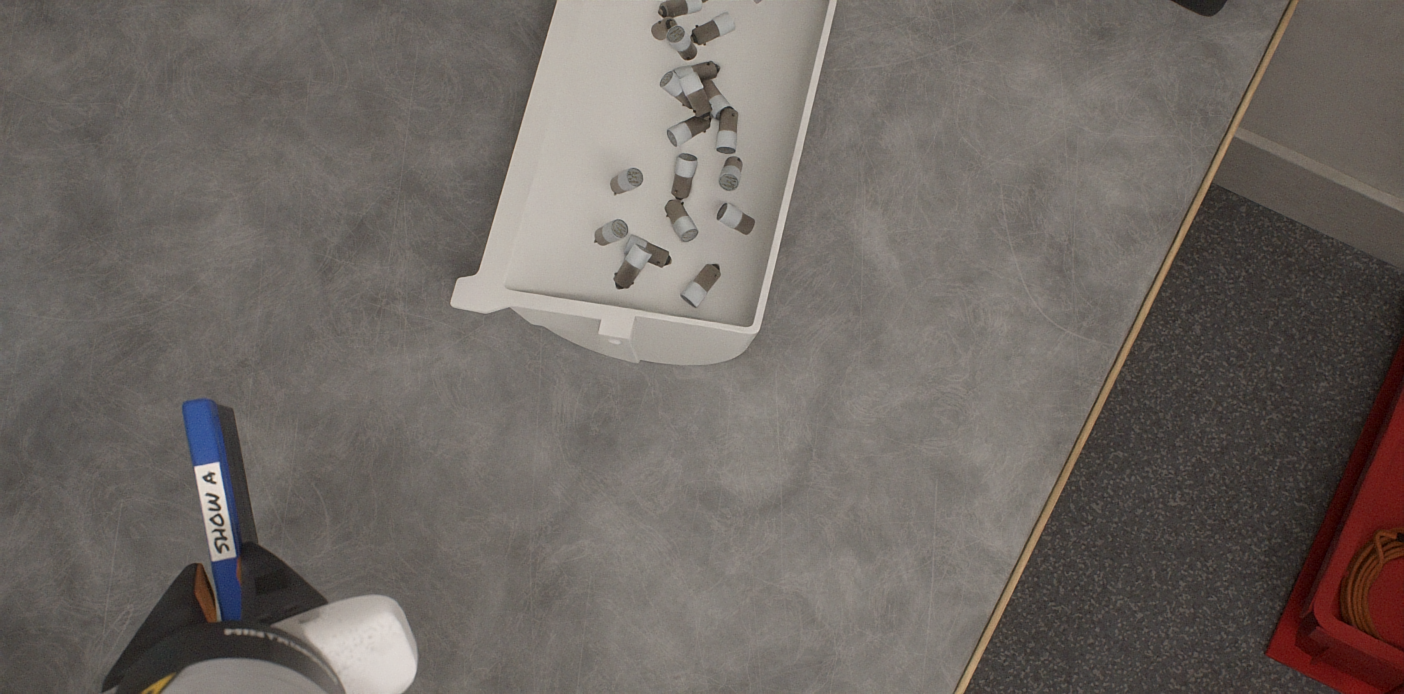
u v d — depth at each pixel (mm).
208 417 651
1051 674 1865
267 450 991
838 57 1068
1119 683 1862
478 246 1029
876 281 1024
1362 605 1867
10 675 952
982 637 962
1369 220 1959
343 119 1054
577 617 963
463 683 951
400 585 968
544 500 983
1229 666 1868
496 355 1009
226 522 650
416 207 1037
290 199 1038
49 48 1068
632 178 1012
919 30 1074
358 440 993
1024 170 1046
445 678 952
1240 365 1972
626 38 1043
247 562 638
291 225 1033
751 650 958
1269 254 2013
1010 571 973
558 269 995
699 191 1036
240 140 1049
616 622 962
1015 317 1017
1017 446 994
